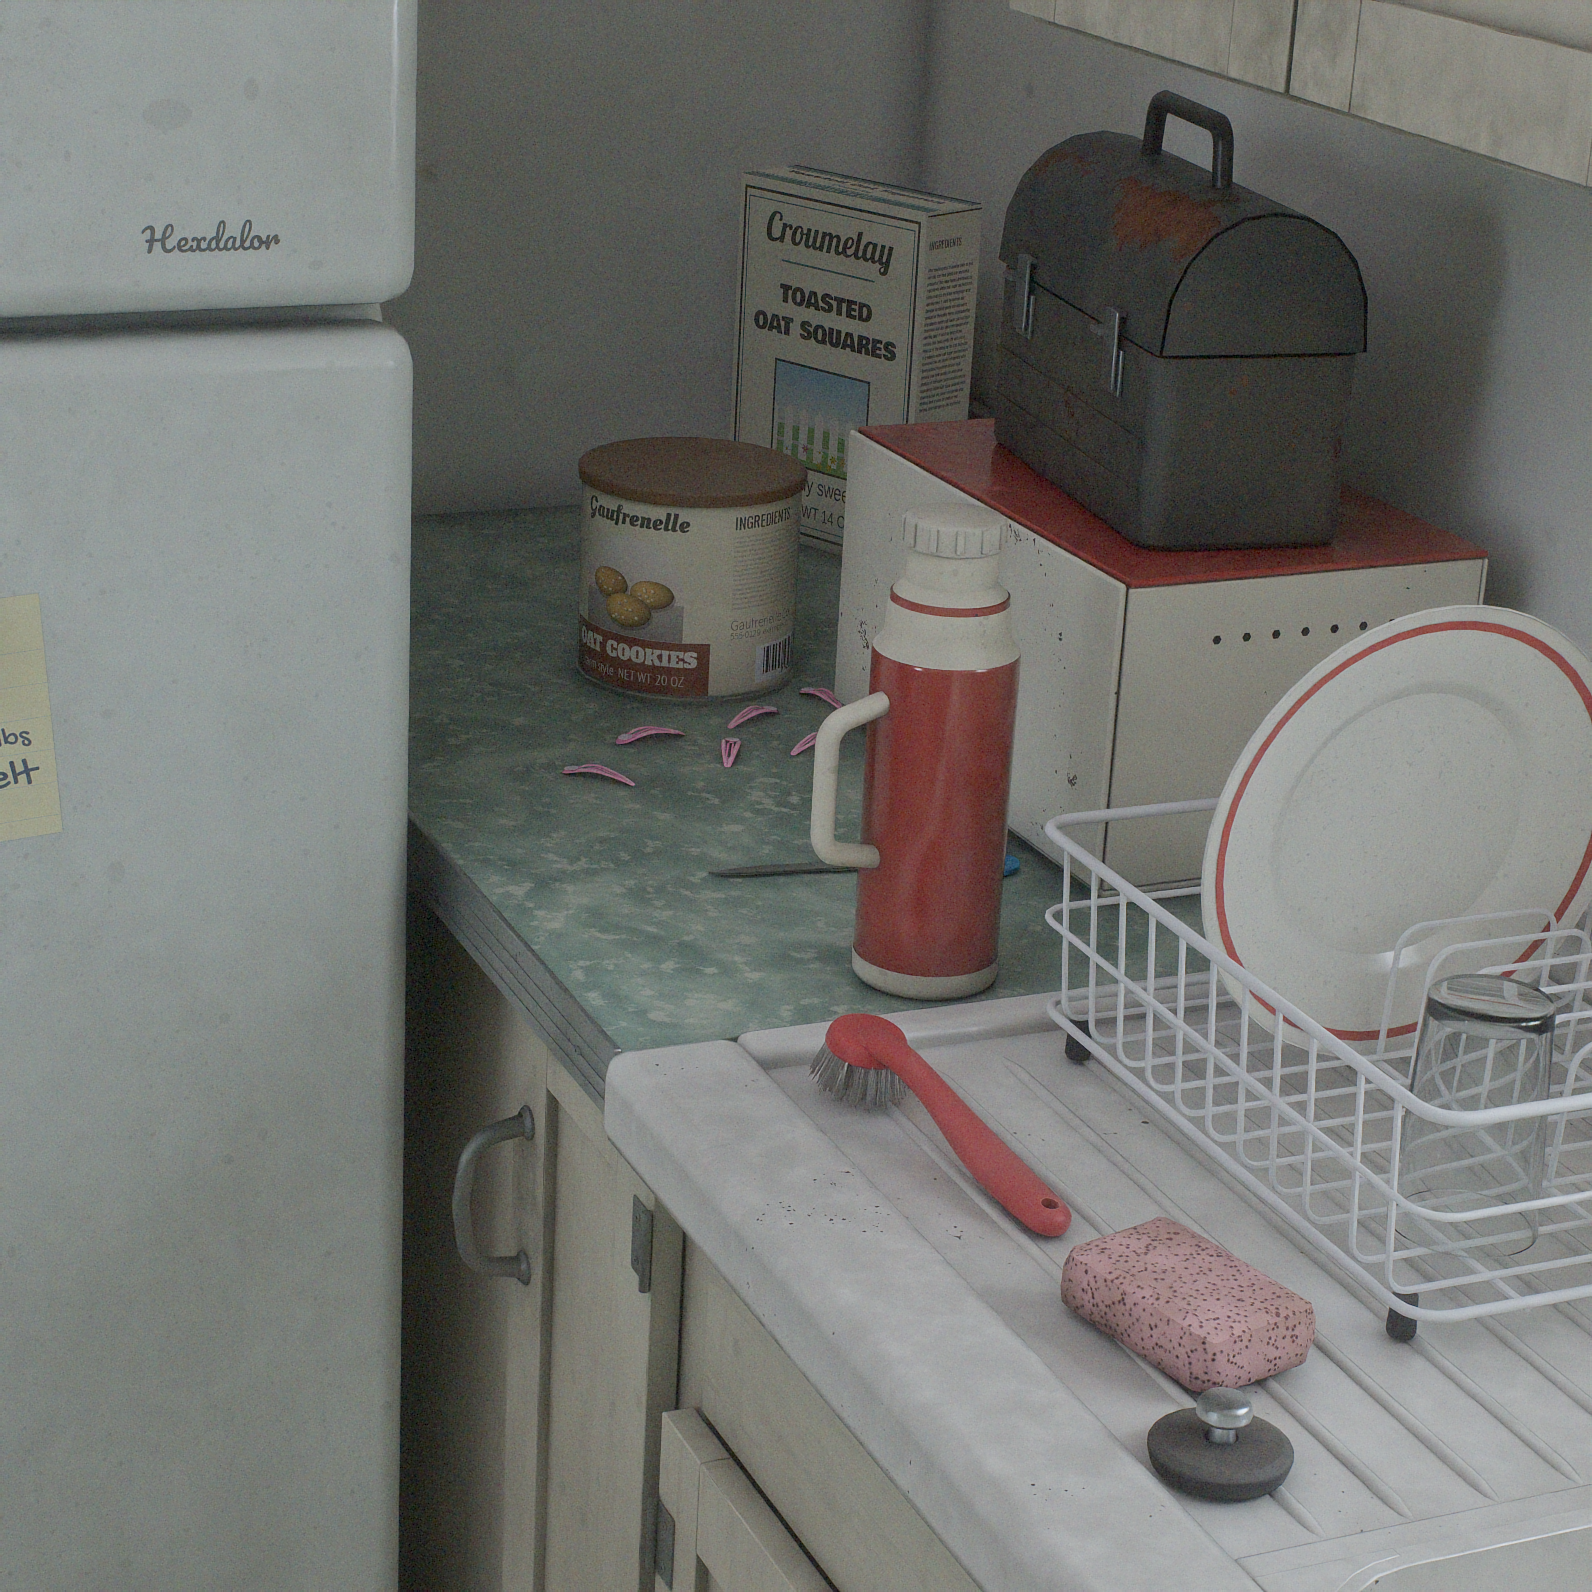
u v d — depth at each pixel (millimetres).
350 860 1970
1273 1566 1336
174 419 1838
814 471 2638
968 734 1785
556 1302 2007
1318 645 1978
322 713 1932
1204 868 1665
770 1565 1704
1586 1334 1539
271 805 1939
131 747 1893
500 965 1918
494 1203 2146
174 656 1885
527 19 2590
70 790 1887
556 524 2684
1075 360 2042
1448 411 2110
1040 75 2558
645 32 2631
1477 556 2005
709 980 1851
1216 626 1943
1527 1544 1362
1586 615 2000
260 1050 1989
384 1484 2129
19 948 1907
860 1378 1473
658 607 2265
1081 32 1878
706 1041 1765
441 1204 2255
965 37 2666
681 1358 1856
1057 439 2074
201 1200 2007
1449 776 1725
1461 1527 1370
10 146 1754
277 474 1873
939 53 2711
